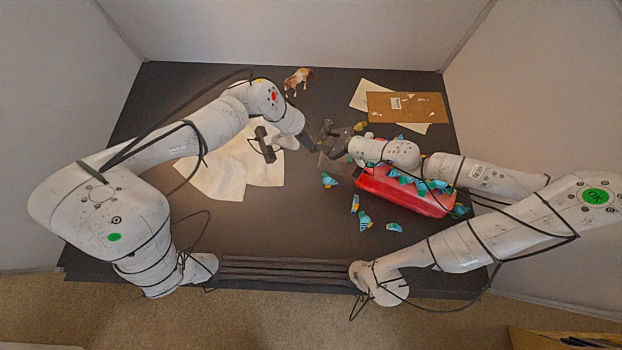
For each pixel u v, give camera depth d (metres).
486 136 0.917
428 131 1.114
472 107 1.004
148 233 0.253
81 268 0.875
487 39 0.934
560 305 0.613
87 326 1.409
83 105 0.955
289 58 1.221
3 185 0.716
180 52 1.216
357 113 1.151
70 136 0.909
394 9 0.955
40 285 1.492
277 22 1.032
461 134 1.070
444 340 1.395
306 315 1.439
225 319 1.428
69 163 0.910
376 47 1.133
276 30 1.069
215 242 0.914
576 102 0.609
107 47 1.054
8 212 0.731
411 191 0.815
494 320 1.436
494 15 0.902
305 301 1.468
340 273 0.838
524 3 0.774
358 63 1.232
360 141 0.651
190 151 0.332
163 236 0.309
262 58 1.229
